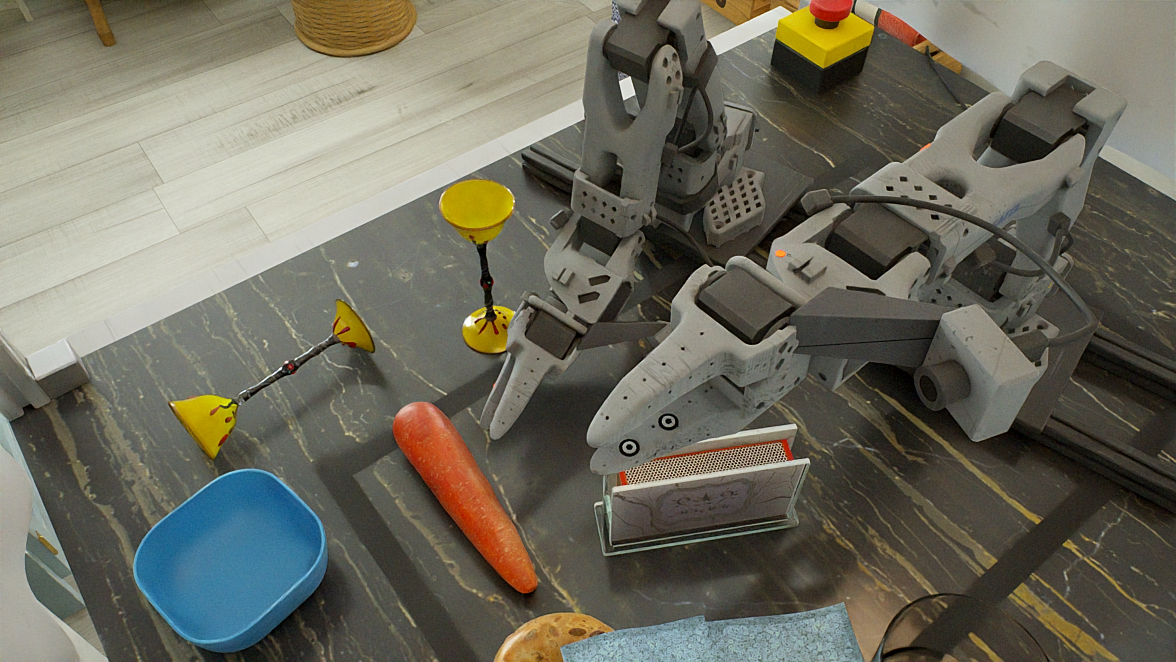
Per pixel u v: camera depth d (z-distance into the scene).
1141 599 0.577
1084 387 0.682
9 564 0.567
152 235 1.958
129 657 0.553
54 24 2.469
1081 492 0.625
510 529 0.577
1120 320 0.723
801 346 0.349
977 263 0.426
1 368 0.629
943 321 0.326
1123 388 0.681
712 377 0.347
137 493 0.624
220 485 0.583
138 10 2.515
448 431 0.611
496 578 0.585
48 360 0.663
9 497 0.591
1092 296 0.739
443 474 0.593
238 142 2.157
